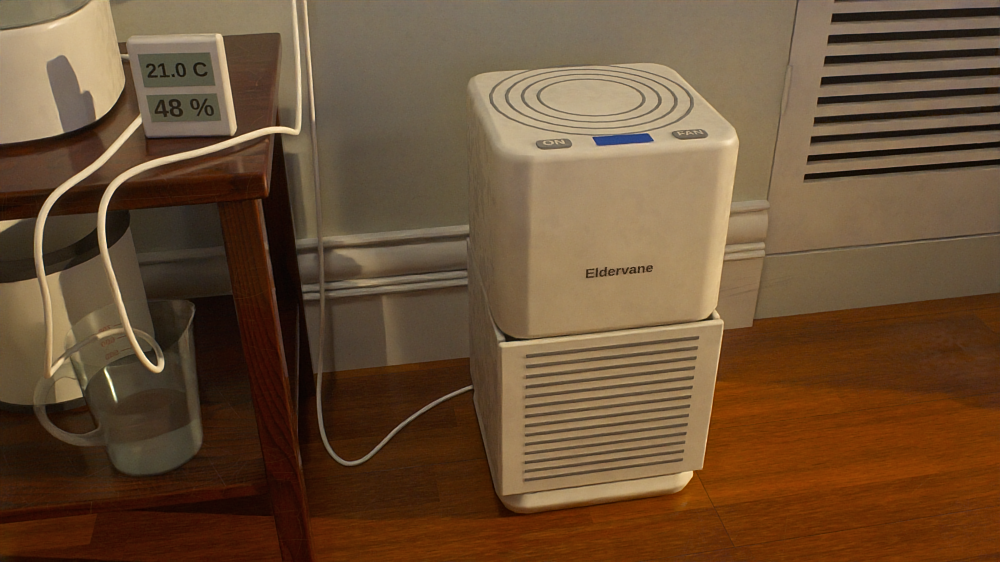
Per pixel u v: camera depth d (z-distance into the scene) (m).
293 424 0.803
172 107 0.700
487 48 1.039
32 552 0.939
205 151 0.680
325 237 1.122
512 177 0.776
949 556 0.930
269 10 0.975
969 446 1.073
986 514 0.979
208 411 0.907
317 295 1.140
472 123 0.897
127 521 0.977
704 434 0.959
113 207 0.653
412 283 1.160
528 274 0.822
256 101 0.785
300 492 0.832
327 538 0.958
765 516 0.982
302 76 1.018
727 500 1.003
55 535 0.959
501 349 0.858
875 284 1.313
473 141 0.902
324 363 1.197
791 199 1.217
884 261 1.295
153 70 0.684
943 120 1.196
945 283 1.336
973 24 1.132
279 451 0.804
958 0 1.112
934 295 1.344
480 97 0.879
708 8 1.059
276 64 0.875
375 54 1.020
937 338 1.263
